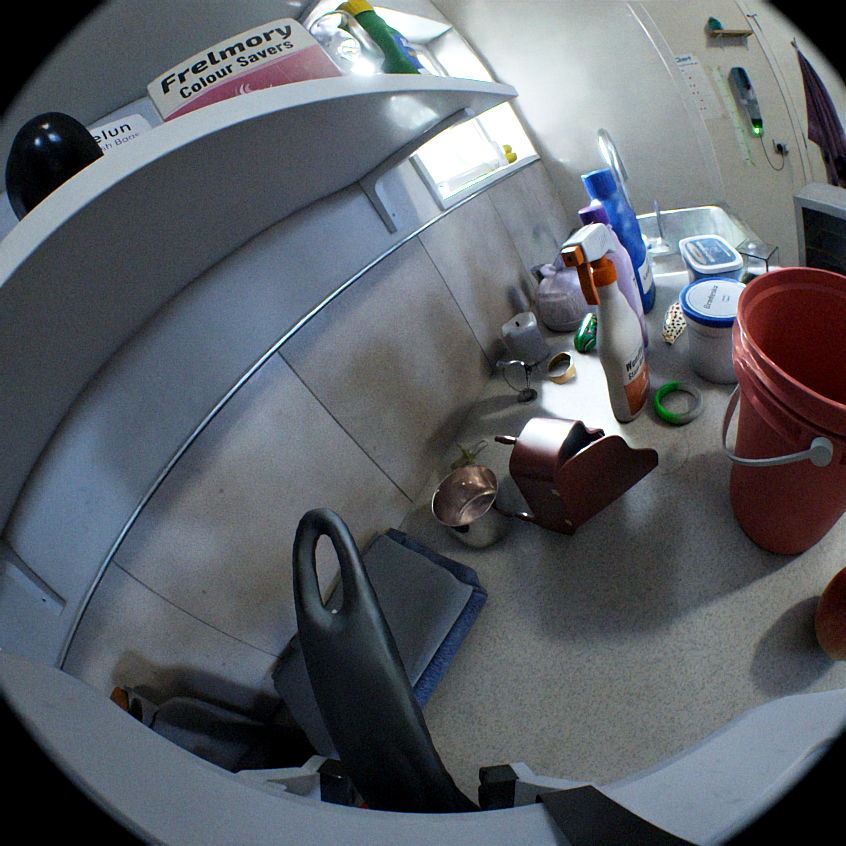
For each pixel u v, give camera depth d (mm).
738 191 1046
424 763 52
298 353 361
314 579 104
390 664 76
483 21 564
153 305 217
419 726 62
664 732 120
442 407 537
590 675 201
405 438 480
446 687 255
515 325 596
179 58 137
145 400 239
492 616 300
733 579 181
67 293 76
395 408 467
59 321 82
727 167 992
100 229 69
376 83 138
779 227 979
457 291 568
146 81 131
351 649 78
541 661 236
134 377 229
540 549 333
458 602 269
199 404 284
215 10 97
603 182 416
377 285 442
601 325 331
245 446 313
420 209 514
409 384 486
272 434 337
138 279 146
